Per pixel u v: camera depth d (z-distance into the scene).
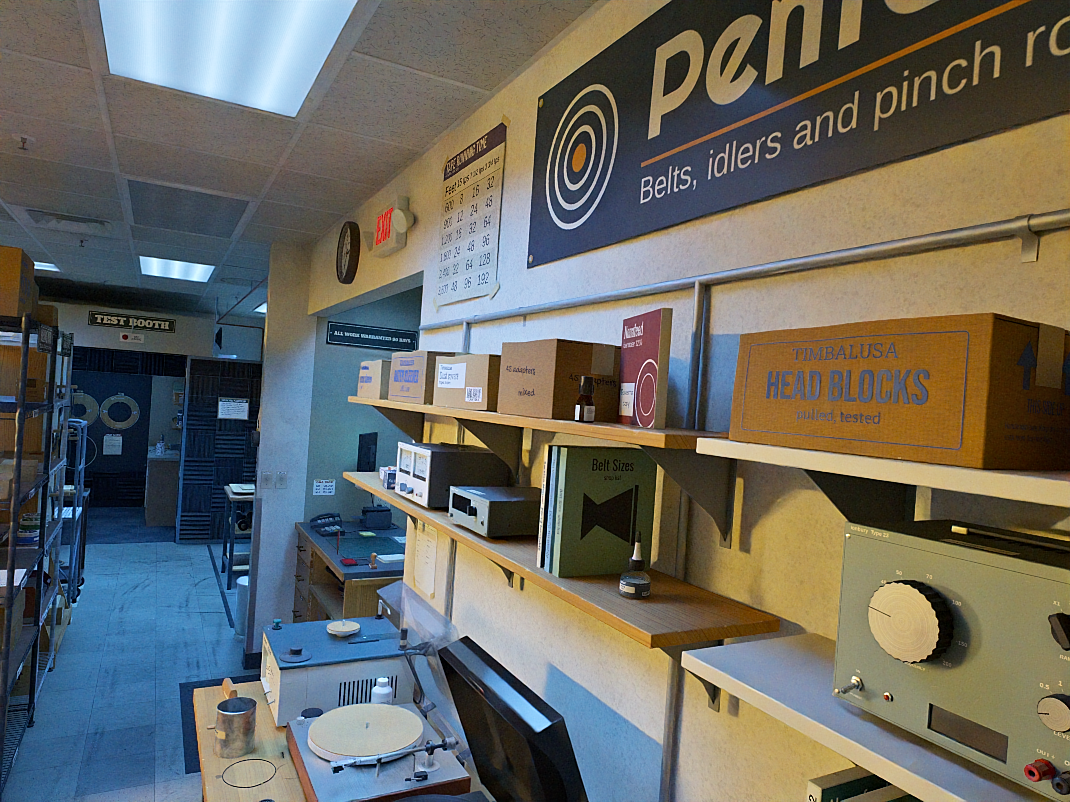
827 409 0.708
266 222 4.012
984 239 0.811
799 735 1.012
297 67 1.999
